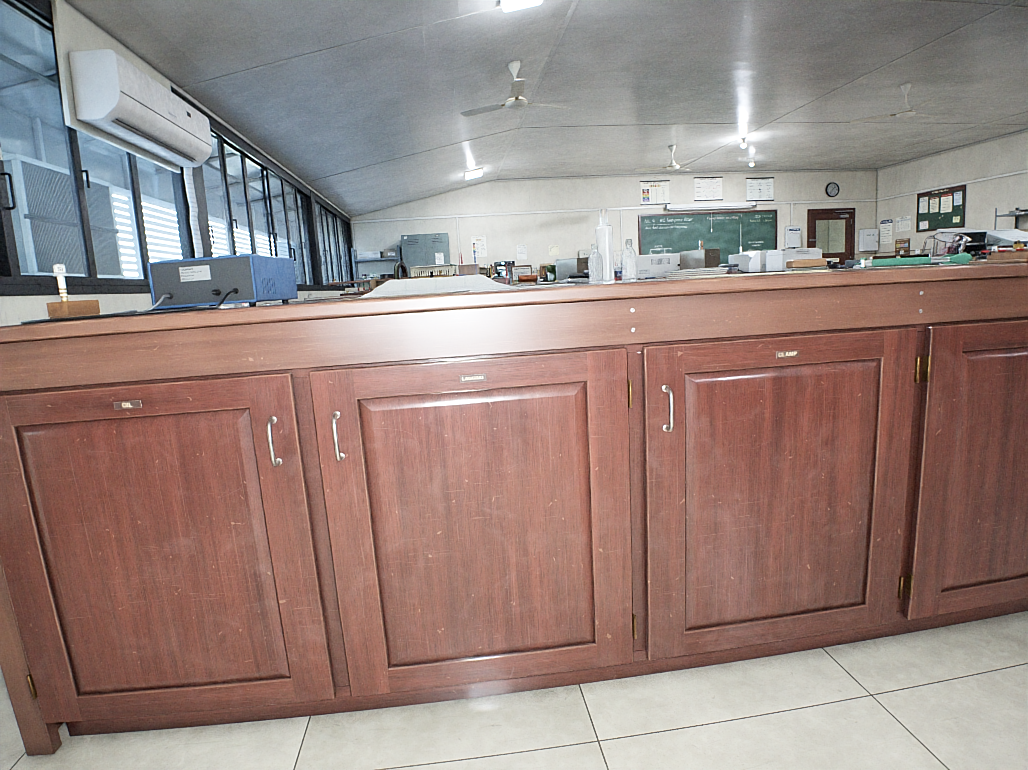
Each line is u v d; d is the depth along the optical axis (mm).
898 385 1170
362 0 3408
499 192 11333
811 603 1232
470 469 1099
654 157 10009
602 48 5115
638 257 3750
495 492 1112
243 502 1062
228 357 1031
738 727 1116
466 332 1070
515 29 4438
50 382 1004
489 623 1156
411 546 1111
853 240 12266
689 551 1183
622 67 5613
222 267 1331
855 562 1228
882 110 7495
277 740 1154
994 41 5129
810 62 5649
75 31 2662
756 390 1135
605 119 7454
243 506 1064
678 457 1142
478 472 1101
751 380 1131
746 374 1132
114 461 1024
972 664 1224
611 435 1119
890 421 1181
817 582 1225
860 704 1144
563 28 4646
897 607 1287
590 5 4274
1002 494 1244
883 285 1145
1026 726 1034
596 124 7675
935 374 1175
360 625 1128
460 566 1129
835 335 1136
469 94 5732
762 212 11940
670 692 1231
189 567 1071
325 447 1063
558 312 1083
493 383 1078
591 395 1101
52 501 1024
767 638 1236
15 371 994
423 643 1148
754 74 5962
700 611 1204
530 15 4250
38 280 2377
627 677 1289
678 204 11585
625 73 5786
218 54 3559
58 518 1030
